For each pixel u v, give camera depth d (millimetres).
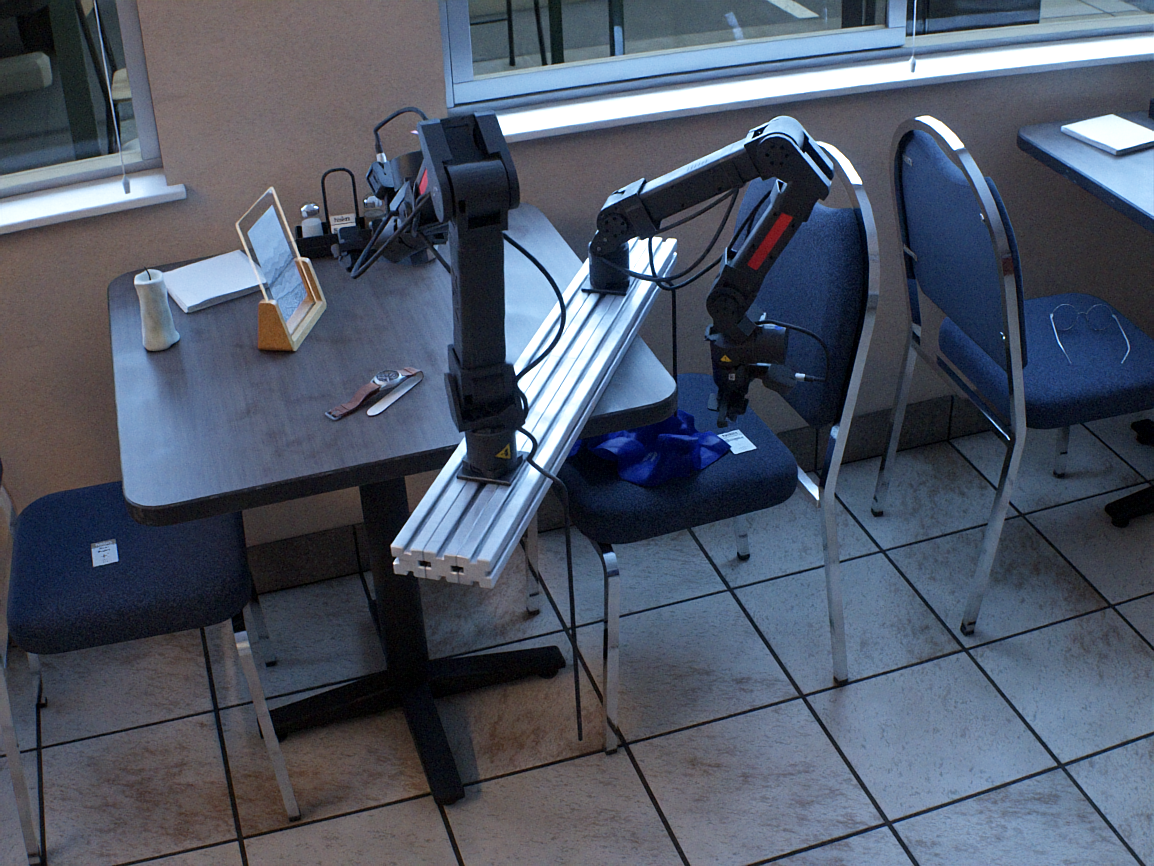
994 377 2591
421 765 2464
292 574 2882
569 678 2643
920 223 2618
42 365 2503
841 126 2792
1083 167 2662
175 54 2316
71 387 2542
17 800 2183
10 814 2368
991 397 2603
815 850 2265
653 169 2710
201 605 2127
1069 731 2459
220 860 2282
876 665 2637
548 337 2075
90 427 2593
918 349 2811
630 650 2704
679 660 2674
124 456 1913
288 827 2347
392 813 2368
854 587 2835
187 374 2099
